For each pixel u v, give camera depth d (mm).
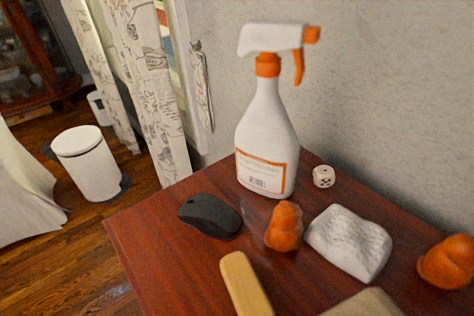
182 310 322
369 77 426
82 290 1273
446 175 397
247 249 379
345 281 338
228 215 387
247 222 414
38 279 1326
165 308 325
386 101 421
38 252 1441
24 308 1224
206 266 363
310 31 272
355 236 351
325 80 497
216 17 683
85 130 1540
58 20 2588
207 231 389
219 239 387
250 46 315
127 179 1751
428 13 330
